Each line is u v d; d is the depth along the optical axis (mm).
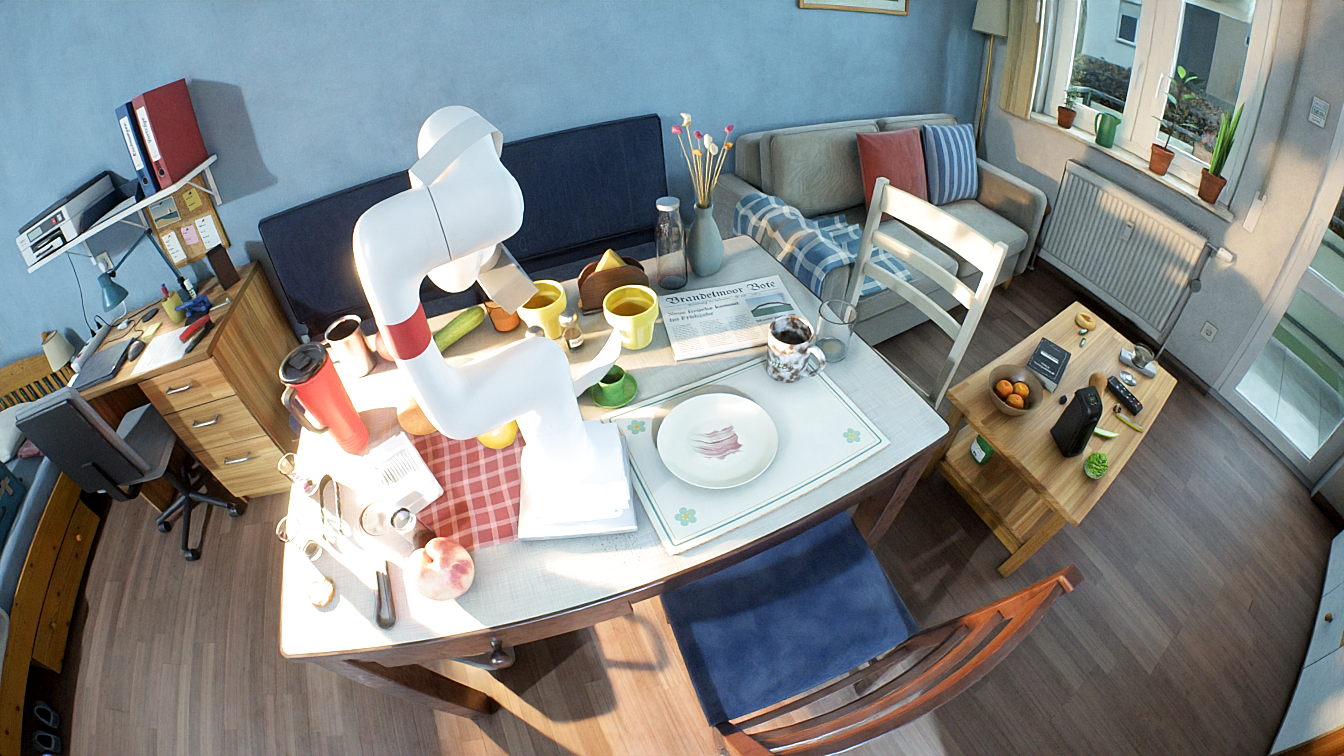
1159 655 621
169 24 831
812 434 748
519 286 734
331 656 415
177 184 912
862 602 721
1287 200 825
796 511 638
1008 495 1134
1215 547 794
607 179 1755
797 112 2063
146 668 571
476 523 631
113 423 975
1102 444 929
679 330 980
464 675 929
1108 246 1789
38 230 615
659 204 992
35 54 491
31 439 483
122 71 791
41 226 620
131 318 1119
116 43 727
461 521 632
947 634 539
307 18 1105
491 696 887
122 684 462
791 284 1101
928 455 755
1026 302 2114
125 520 1021
